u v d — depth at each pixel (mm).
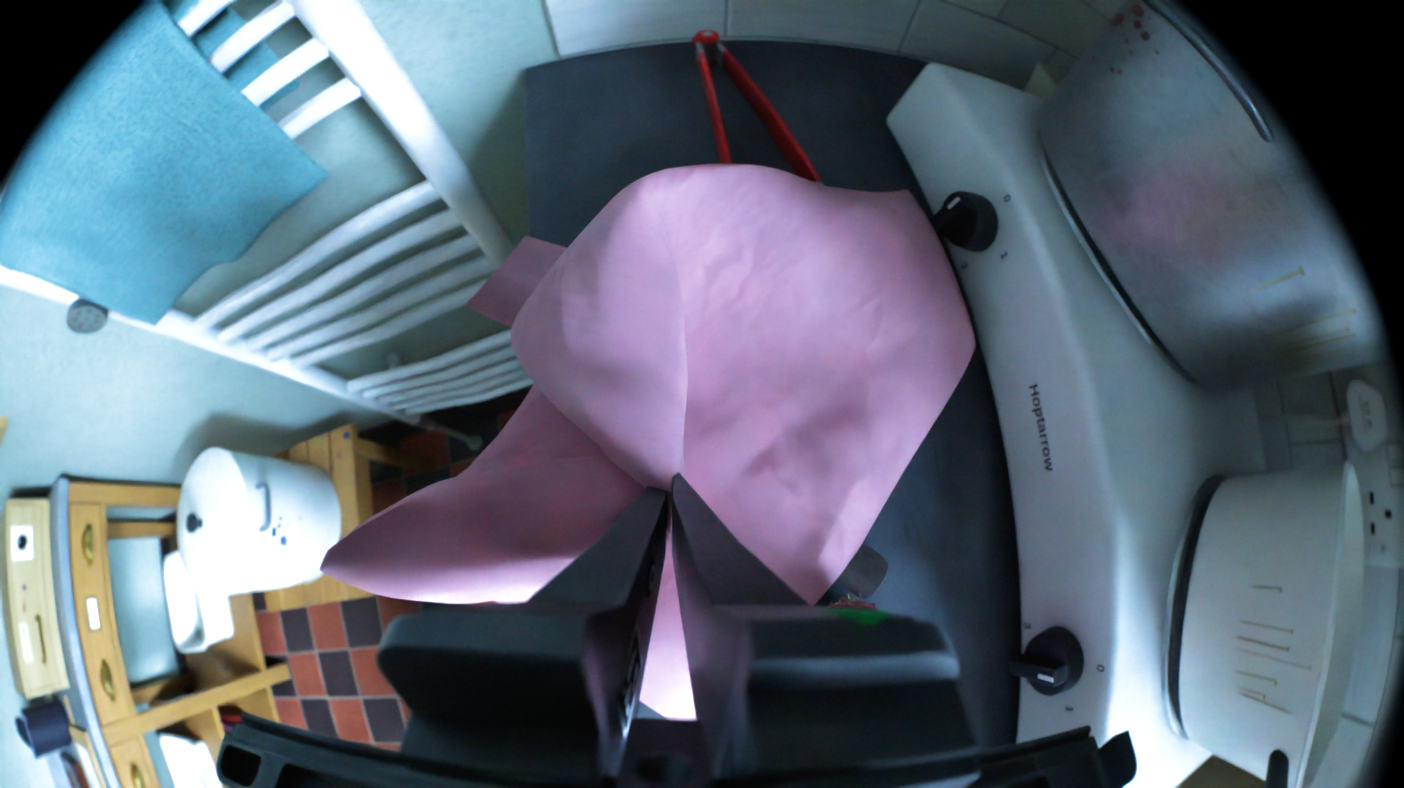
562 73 214
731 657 64
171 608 963
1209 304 79
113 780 428
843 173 211
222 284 322
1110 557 145
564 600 76
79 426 346
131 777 498
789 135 188
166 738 811
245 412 668
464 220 319
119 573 861
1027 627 201
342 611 1183
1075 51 104
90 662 465
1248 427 128
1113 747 53
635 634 87
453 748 58
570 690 54
